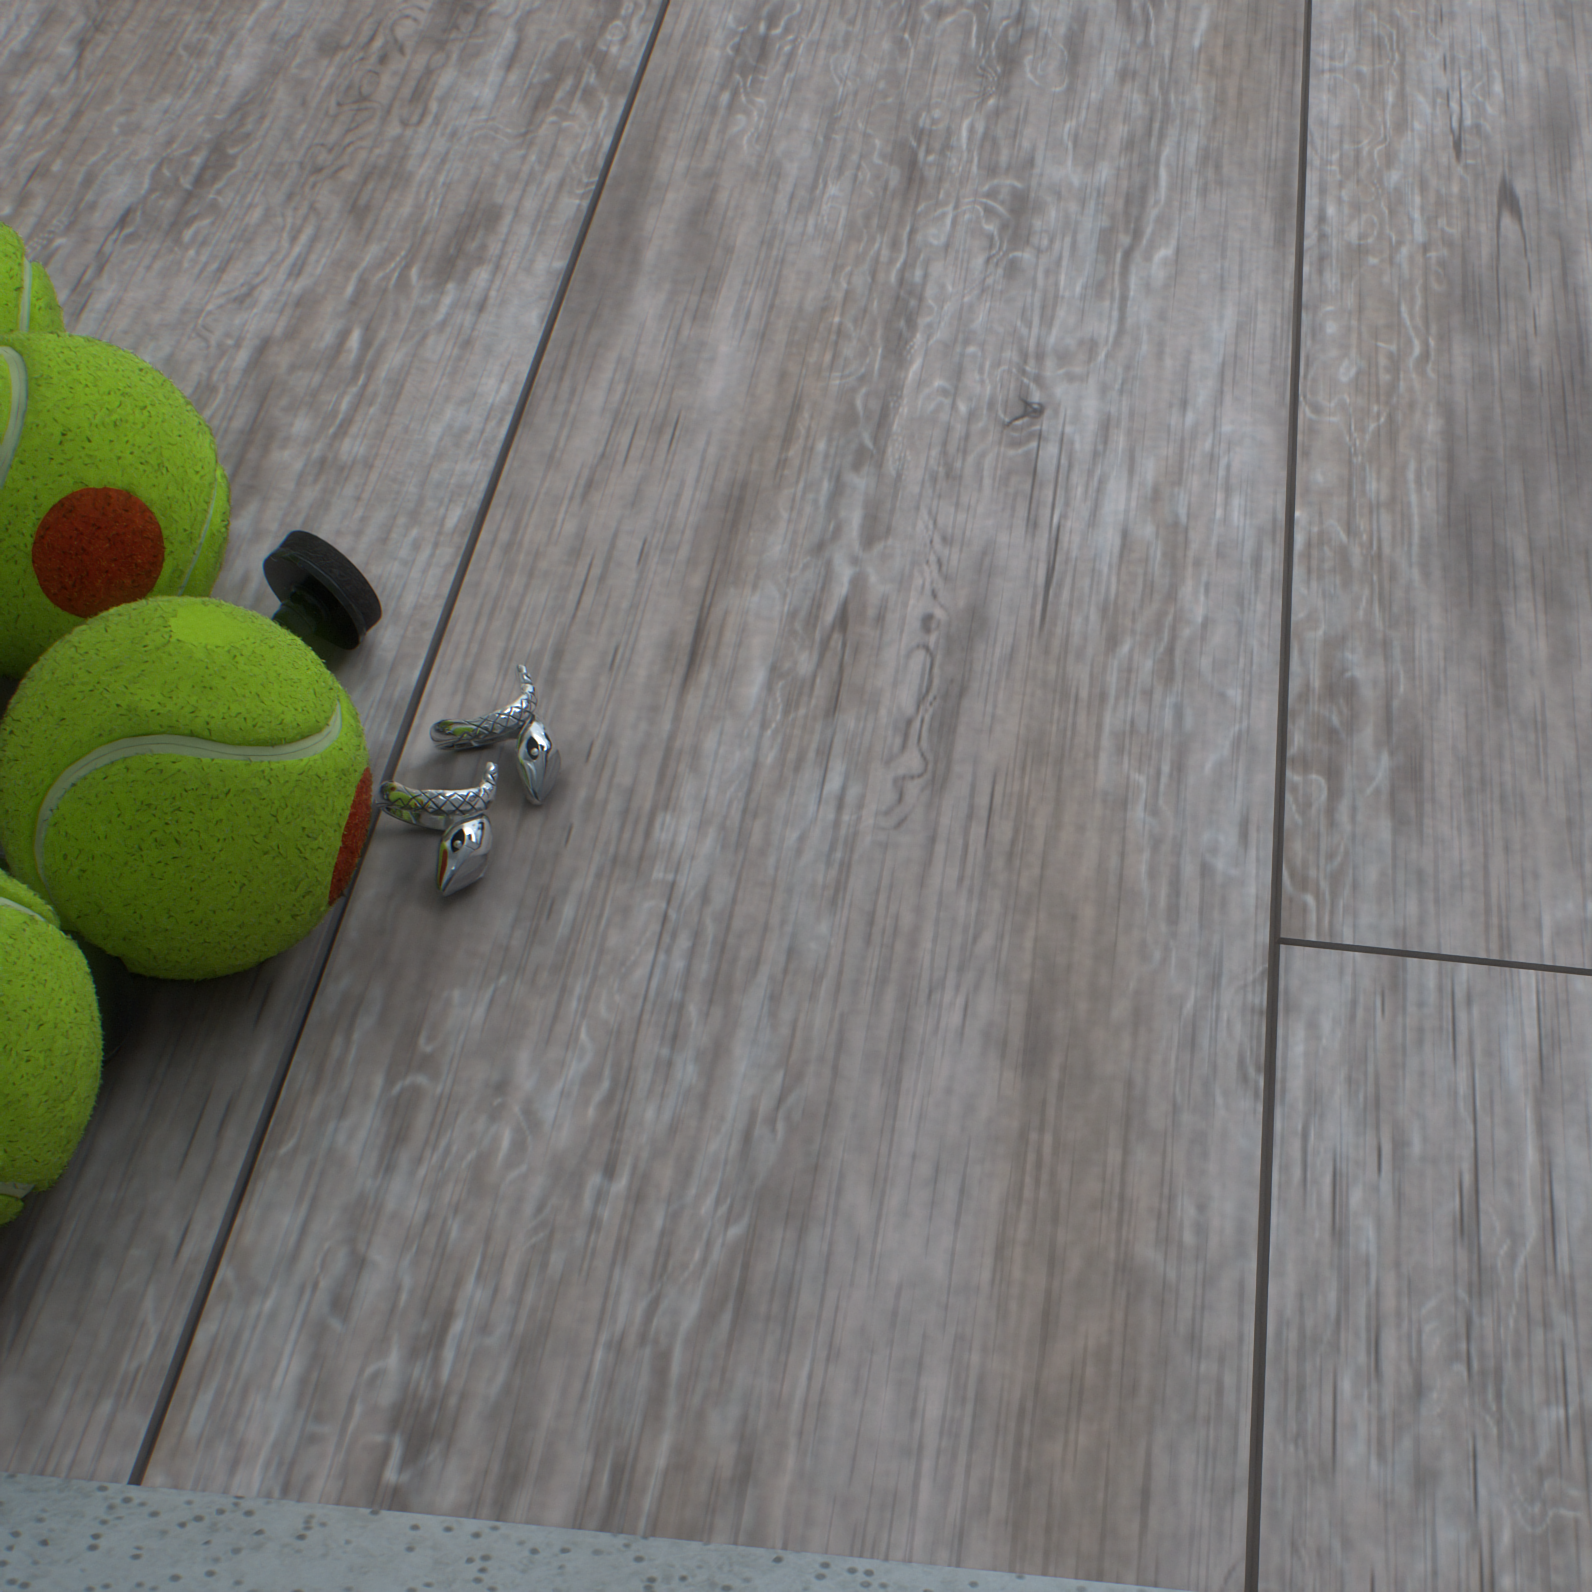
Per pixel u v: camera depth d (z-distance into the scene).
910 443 0.858
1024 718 0.776
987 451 0.858
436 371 0.864
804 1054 0.686
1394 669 0.802
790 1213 0.652
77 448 0.703
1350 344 0.912
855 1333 0.630
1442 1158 0.679
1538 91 1.034
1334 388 0.895
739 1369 0.621
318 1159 0.652
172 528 0.715
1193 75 1.022
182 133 0.944
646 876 0.723
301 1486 0.593
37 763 0.648
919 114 0.989
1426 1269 0.655
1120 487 0.851
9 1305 0.618
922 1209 0.656
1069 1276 0.646
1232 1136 0.678
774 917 0.717
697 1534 0.592
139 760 0.643
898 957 0.710
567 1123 0.665
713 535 0.820
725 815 0.741
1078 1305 0.640
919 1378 0.623
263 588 0.789
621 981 0.698
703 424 0.856
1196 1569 0.596
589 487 0.831
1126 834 0.747
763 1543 0.592
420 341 0.874
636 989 0.696
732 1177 0.658
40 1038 0.598
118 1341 0.614
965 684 0.784
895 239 0.934
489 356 0.872
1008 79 1.010
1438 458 0.873
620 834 0.733
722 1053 0.684
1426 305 0.931
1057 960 0.714
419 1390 0.611
